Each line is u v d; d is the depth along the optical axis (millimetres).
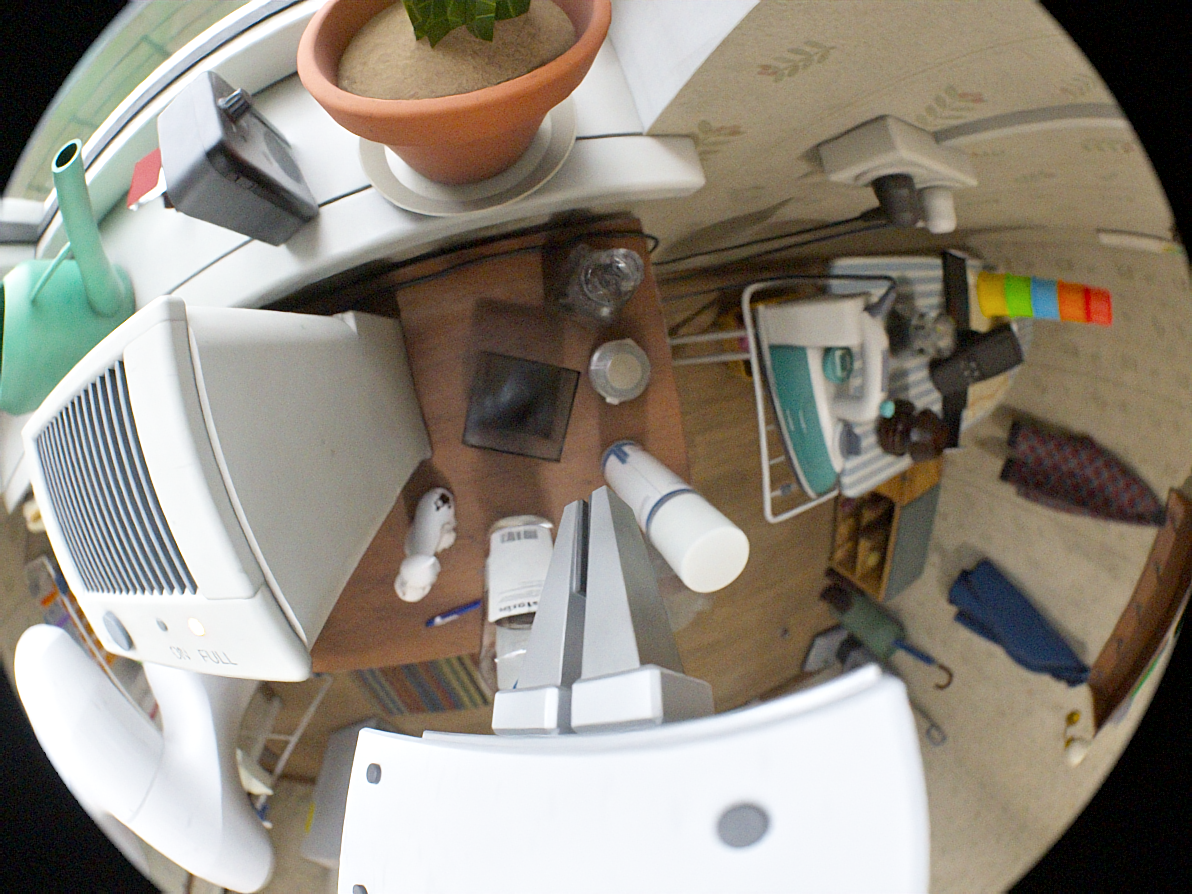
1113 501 310
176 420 68
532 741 66
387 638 405
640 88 171
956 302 455
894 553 1210
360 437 200
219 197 87
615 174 195
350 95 73
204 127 62
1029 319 581
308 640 103
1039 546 671
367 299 314
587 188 195
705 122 180
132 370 59
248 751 881
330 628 388
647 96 169
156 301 58
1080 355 448
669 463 420
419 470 370
